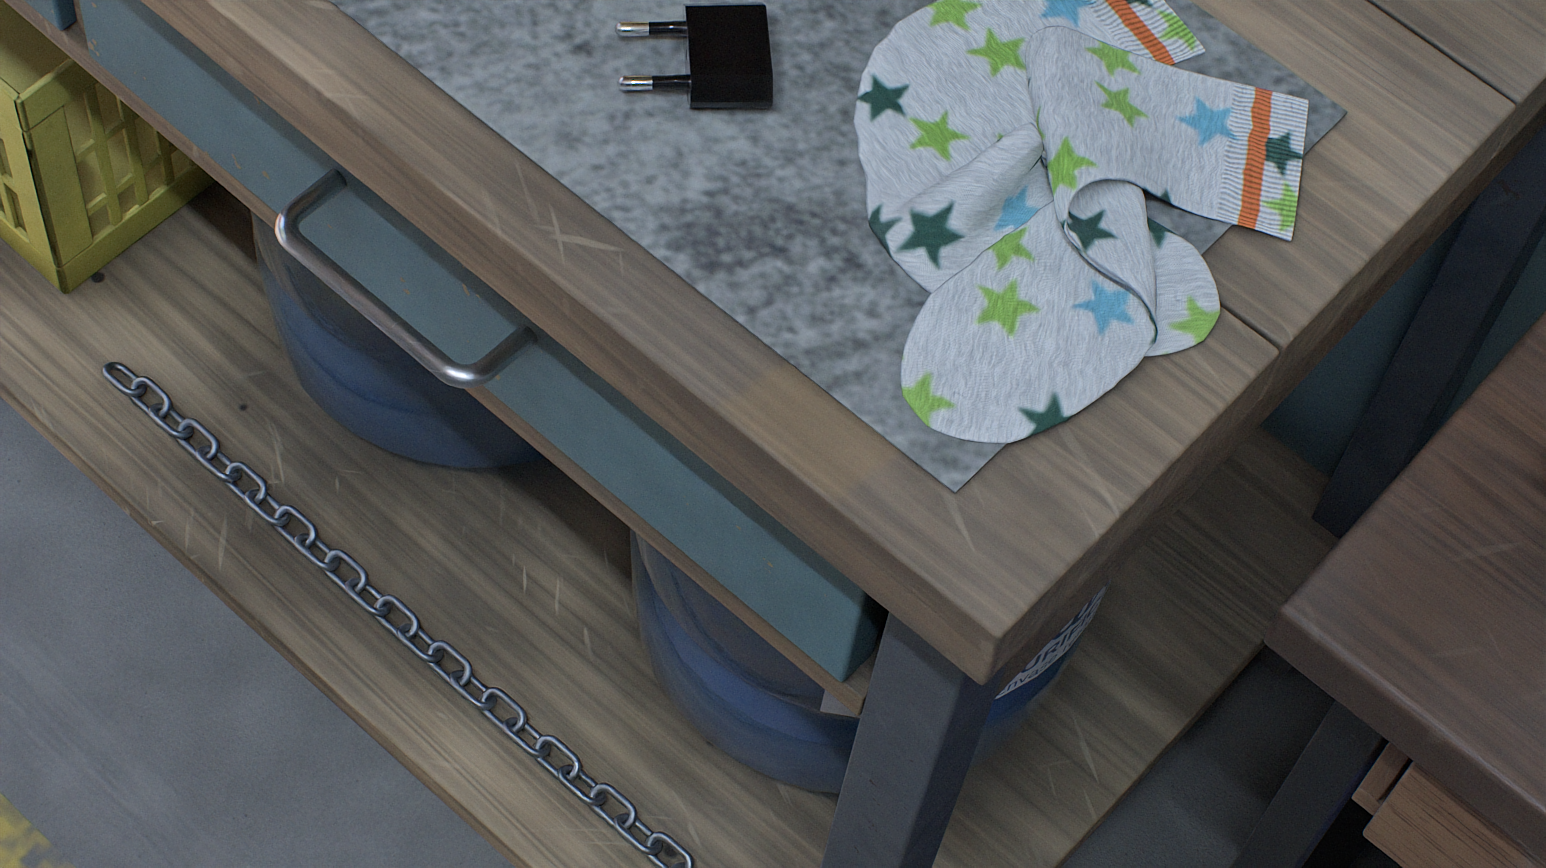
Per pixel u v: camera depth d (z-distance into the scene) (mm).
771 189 873
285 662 1732
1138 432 838
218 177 1079
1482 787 929
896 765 986
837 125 890
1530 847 932
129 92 1088
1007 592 804
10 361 1618
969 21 916
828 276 857
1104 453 833
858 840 1060
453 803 1504
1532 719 932
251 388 1624
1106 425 838
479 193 864
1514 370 1011
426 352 947
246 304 1656
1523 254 1368
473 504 1596
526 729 1517
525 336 954
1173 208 884
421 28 896
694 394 832
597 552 1586
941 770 982
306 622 1544
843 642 943
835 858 1090
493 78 887
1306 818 1114
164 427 1591
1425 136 913
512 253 857
